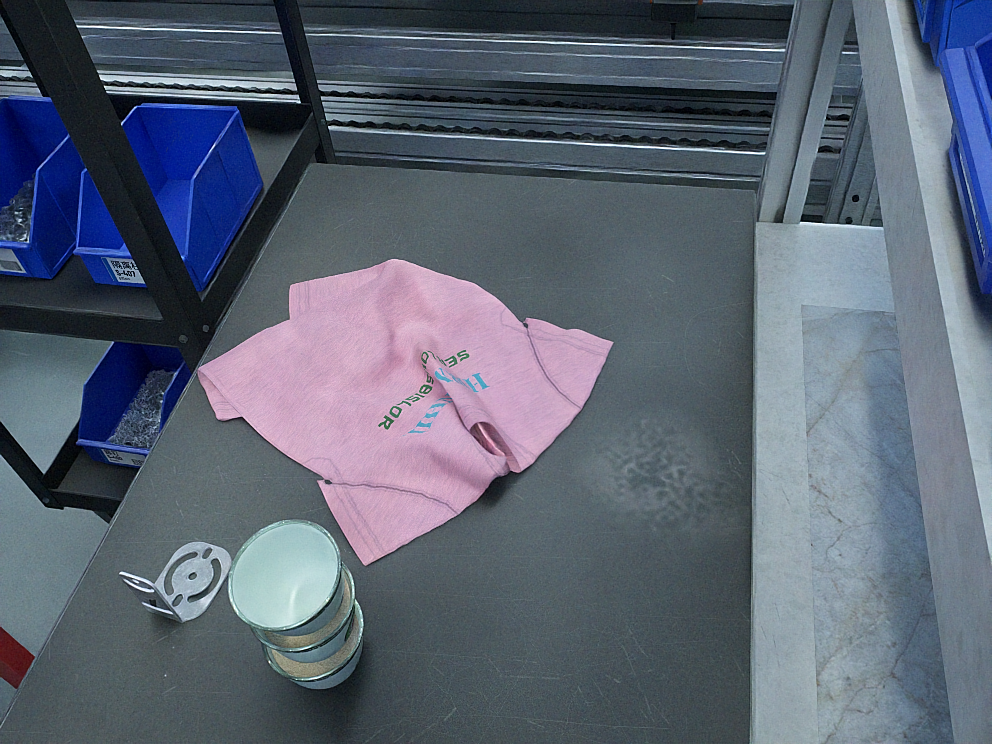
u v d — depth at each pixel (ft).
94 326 3.429
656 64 5.017
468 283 2.605
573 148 5.558
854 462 2.116
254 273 2.734
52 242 3.709
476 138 5.646
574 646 1.864
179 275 3.164
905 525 1.994
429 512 2.096
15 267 3.704
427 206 2.896
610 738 1.734
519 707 1.786
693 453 2.170
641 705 1.772
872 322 2.412
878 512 2.021
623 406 2.283
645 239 2.712
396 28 5.277
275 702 1.829
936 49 1.125
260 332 2.497
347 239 2.812
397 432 2.256
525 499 2.116
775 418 2.224
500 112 5.921
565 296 2.570
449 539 2.057
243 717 1.812
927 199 0.893
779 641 1.840
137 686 1.872
